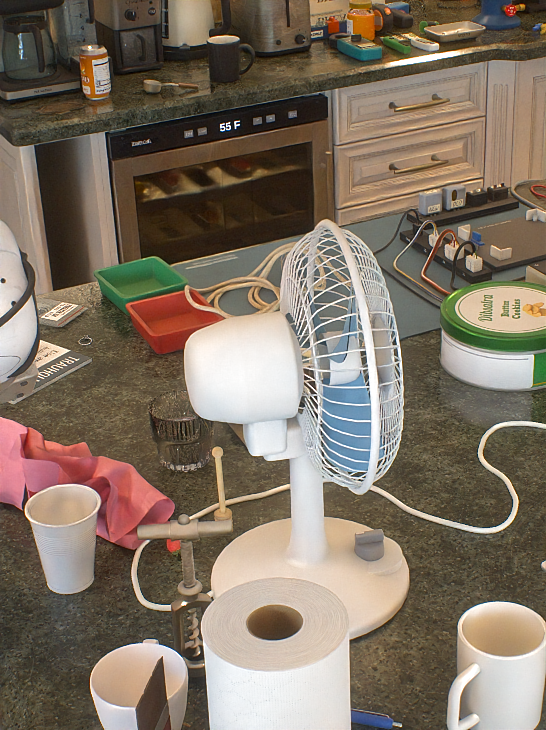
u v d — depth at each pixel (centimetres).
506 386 174.0
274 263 214.7
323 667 94.5
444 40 333.7
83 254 329.7
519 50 332.2
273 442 128.3
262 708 94.7
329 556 136.6
